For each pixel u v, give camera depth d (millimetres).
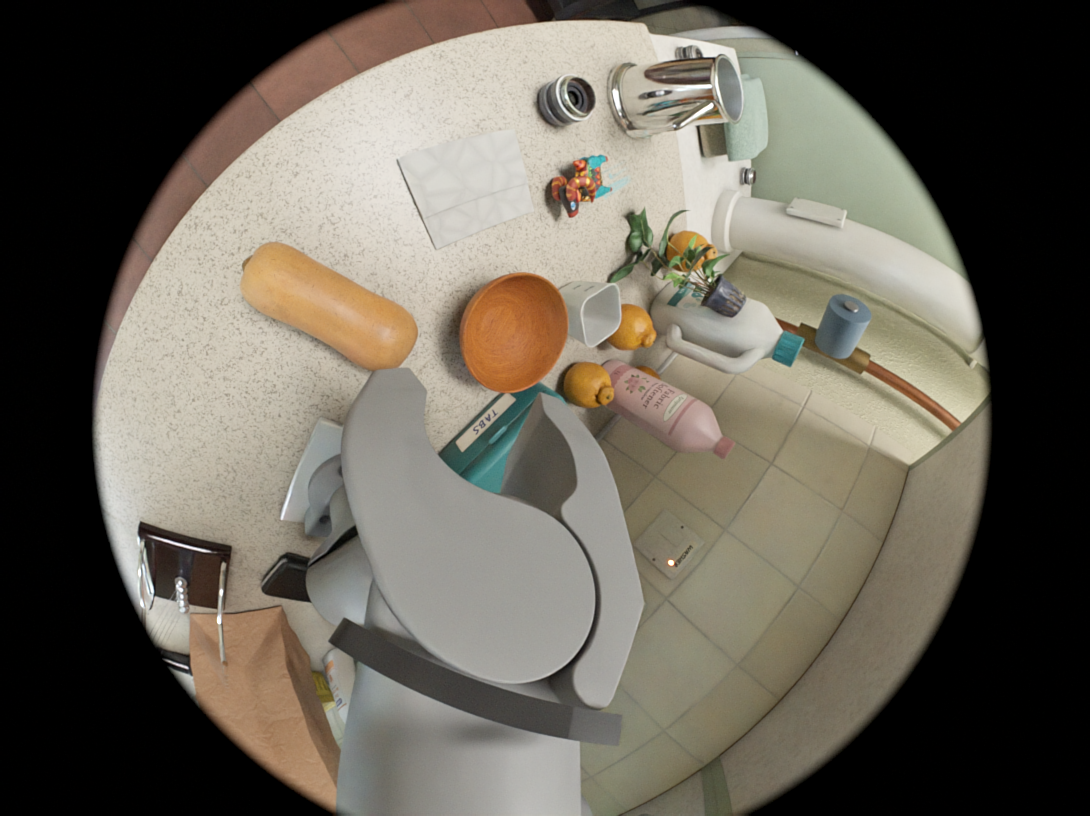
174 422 117
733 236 480
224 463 161
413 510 57
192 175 244
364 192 145
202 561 154
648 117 185
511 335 288
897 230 279
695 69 119
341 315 146
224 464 162
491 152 174
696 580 353
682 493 432
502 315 268
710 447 325
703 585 345
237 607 211
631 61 165
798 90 218
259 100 242
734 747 182
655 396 361
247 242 111
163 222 248
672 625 332
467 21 382
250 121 275
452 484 66
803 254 381
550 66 144
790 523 331
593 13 400
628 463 501
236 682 138
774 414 426
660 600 359
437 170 162
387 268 186
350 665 370
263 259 105
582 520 74
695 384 528
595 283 277
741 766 137
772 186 500
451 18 349
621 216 296
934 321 204
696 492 423
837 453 340
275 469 199
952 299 144
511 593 51
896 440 289
